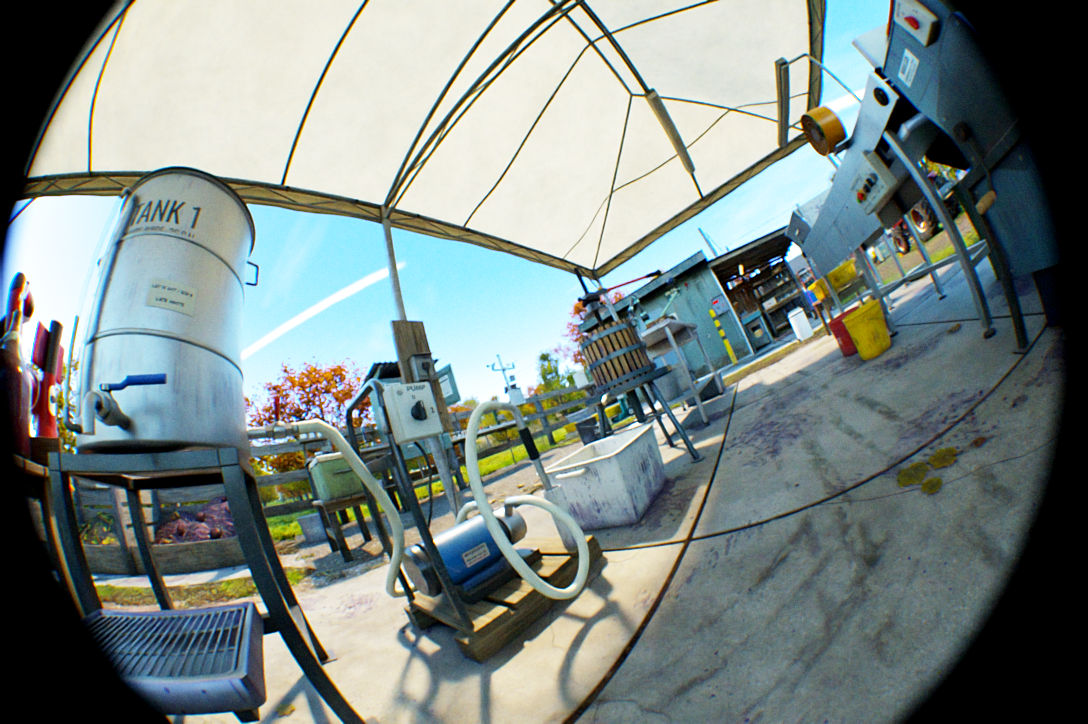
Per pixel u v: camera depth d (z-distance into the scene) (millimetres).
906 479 262
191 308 327
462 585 600
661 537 774
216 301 402
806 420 980
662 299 7300
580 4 914
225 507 1729
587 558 627
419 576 564
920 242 775
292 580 990
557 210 2890
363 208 1791
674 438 2134
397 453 576
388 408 590
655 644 339
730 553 513
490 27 1240
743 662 199
